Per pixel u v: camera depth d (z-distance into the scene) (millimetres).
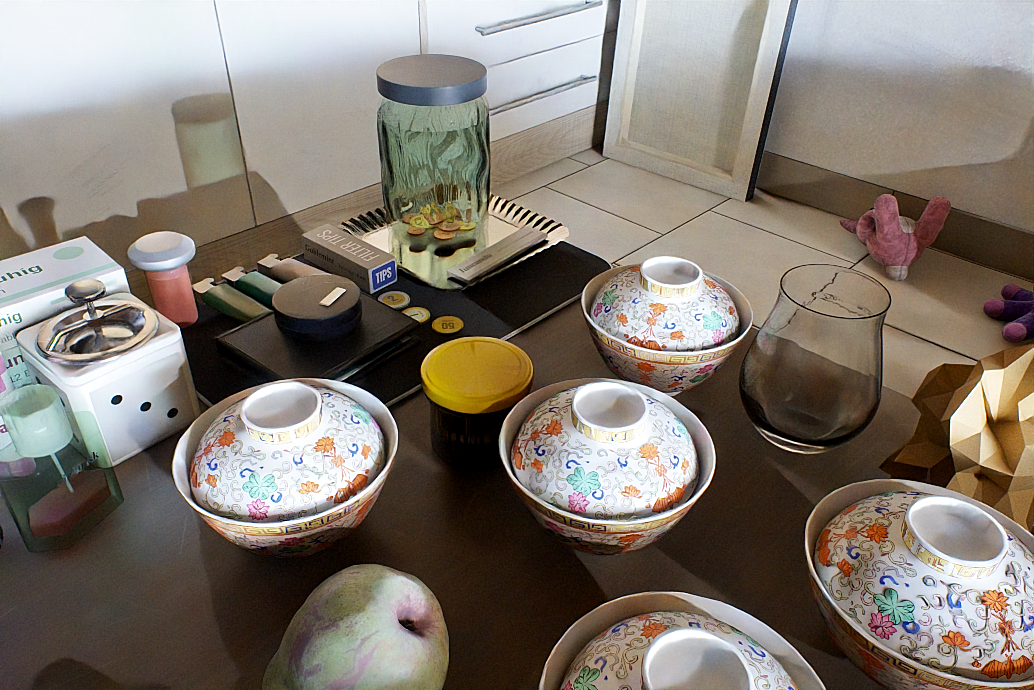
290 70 1430
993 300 1499
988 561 352
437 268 715
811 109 1805
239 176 1443
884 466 508
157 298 613
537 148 1994
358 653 339
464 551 467
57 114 1195
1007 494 436
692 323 529
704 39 1853
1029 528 456
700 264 1661
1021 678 348
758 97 1783
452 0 1623
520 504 498
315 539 419
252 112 1411
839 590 374
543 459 425
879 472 527
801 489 513
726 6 1793
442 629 370
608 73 2074
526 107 1905
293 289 602
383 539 473
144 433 522
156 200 1352
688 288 537
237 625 426
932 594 353
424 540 473
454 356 512
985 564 351
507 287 695
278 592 442
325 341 590
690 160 1979
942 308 1541
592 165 2064
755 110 1798
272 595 441
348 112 1553
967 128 1608
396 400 571
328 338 583
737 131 1882
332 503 415
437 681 358
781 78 1823
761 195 1932
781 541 478
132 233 1346
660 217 1830
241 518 407
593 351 629
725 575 457
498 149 1895
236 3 1315
